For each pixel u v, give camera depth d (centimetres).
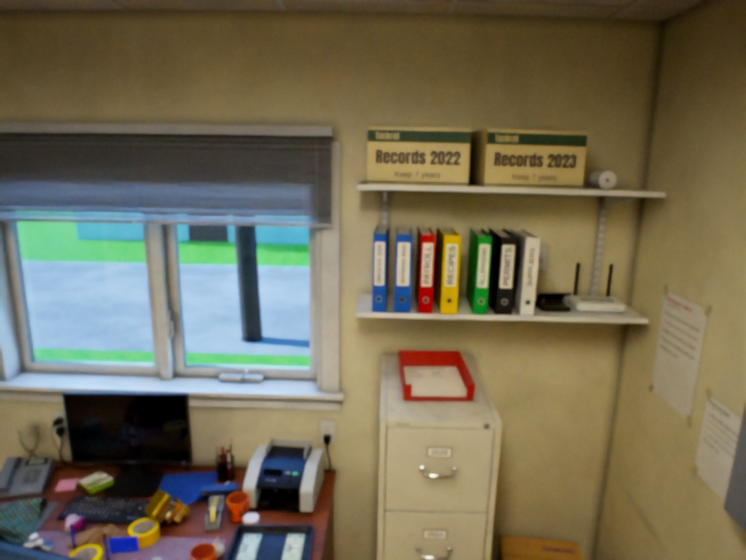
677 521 184.6
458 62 206.1
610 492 240.6
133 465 231.6
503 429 242.0
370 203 219.0
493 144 184.8
